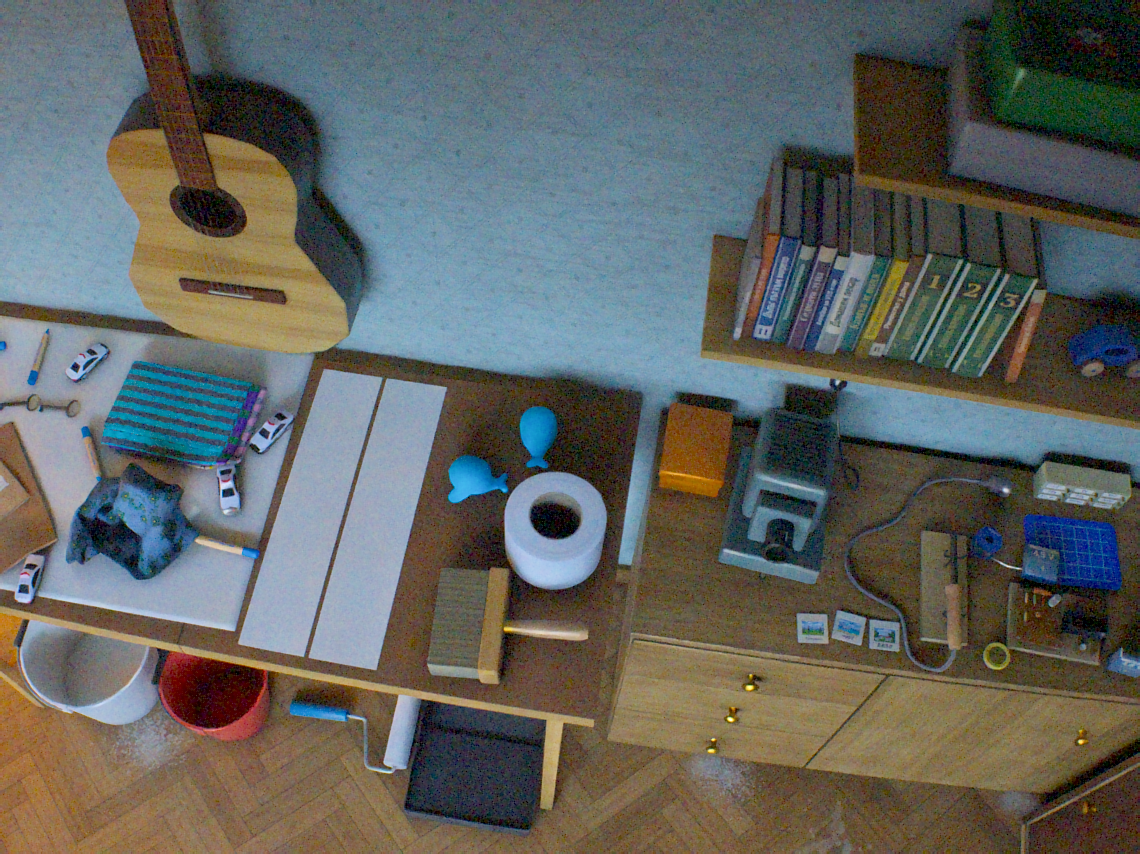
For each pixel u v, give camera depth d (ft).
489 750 7.772
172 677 7.450
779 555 5.552
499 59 4.433
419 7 4.250
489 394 6.267
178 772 7.599
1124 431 5.953
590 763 7.818
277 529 5.764
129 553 5.594
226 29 4.460
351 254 5.450
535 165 4.939
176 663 7.482
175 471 5.912
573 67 4.417
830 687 5.982
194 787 7.552
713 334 4.844
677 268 5.404
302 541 5.736
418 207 5.295
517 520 5.481
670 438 6.085
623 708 6.799
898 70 4.080
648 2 4.081
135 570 5.579
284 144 4.615
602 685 8.128
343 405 6.178
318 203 5.366
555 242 5.374
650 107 4.543
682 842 7.549
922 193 3.793
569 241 5.353
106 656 7.779
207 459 5.851
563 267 5.528
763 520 5.587
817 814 7.685
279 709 7.896
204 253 5.172
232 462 5.855
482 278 5.698
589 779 7.757
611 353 6.096
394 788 7.649
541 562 5.406
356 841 7.435
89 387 6.164
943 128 3.924
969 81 3.676
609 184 4.975
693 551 5.970
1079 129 3.549
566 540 5.437
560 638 5.418
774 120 4.495
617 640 8.316
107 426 5.931
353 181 5.195
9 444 5.925
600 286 5.614
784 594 5.863
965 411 6.043
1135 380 4.846
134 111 4.614
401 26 4.346
